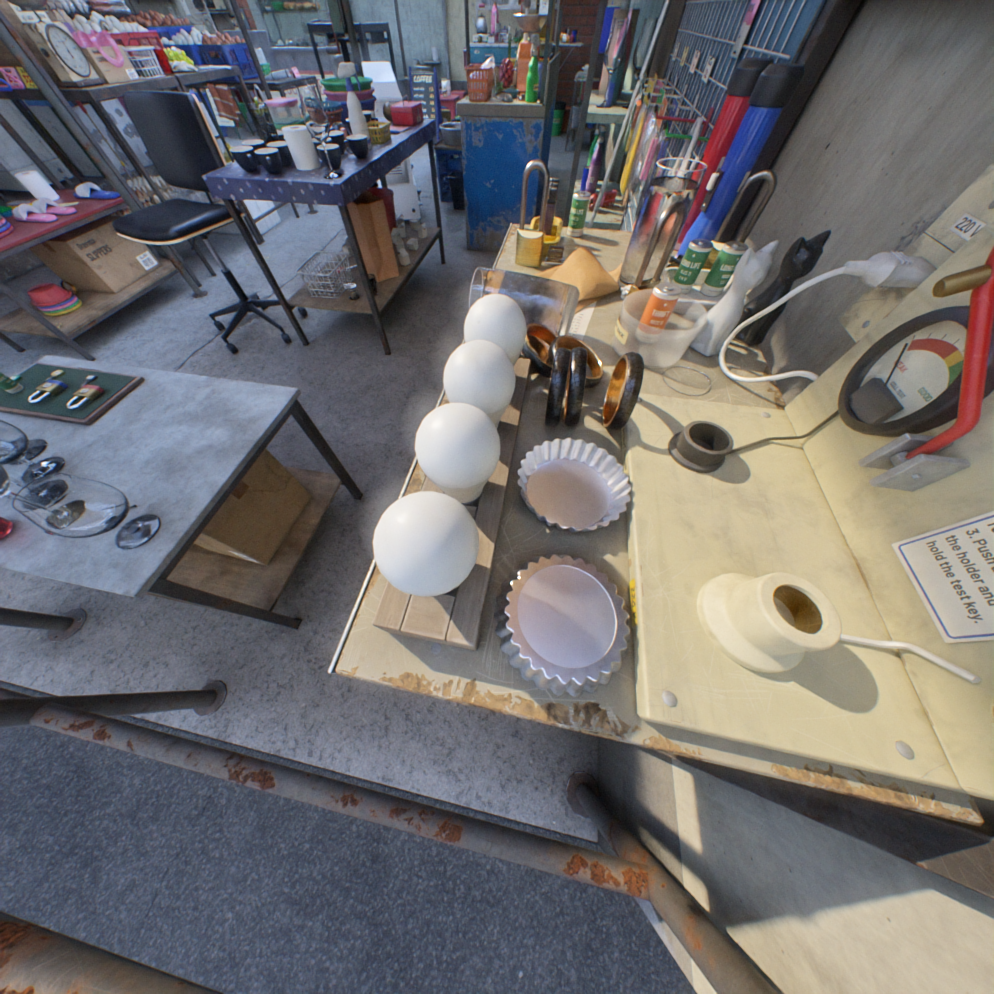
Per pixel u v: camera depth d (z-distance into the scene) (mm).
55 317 1823
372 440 1504
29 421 792
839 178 392
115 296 1955
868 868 256
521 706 198
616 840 564
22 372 882
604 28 3689
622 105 1431
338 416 1594
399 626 193
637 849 512
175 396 841
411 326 2045
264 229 2905
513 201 2363
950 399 183
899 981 229
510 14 5028
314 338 1976
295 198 1272
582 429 329
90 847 776
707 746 187
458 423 176
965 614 171
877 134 352
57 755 872
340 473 1152
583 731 193
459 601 201
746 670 195
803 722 180
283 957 684
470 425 178
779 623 169
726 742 188
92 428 778
